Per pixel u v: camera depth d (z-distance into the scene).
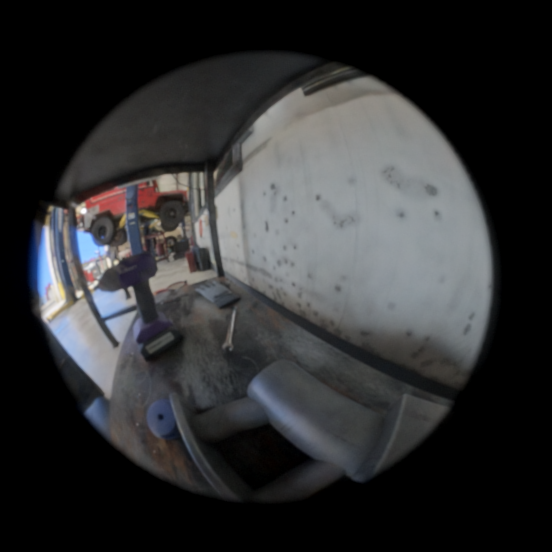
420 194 0.078
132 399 0.063
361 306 0.263
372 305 0.236
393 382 0.088
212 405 0.112
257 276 0.660
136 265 0.152
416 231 0.115
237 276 0.901
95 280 2.295
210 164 0.431
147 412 0.059
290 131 0.226
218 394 0.133
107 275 0.103
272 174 0.367
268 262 0.547
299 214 0.346
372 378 0.116
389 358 0.191
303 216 0.337
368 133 0.089
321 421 0.053
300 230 0.364
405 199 0.111
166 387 0.120
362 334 0.267
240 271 0.829
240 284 0.884
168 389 0.118
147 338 0.168
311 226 0.328
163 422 0.052
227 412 0.082
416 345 0.127
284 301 0.530
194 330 0.276
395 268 0.174
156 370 0.145
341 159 0.179
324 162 0.216
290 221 0.383
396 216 0.142
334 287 0.322
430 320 0.102
